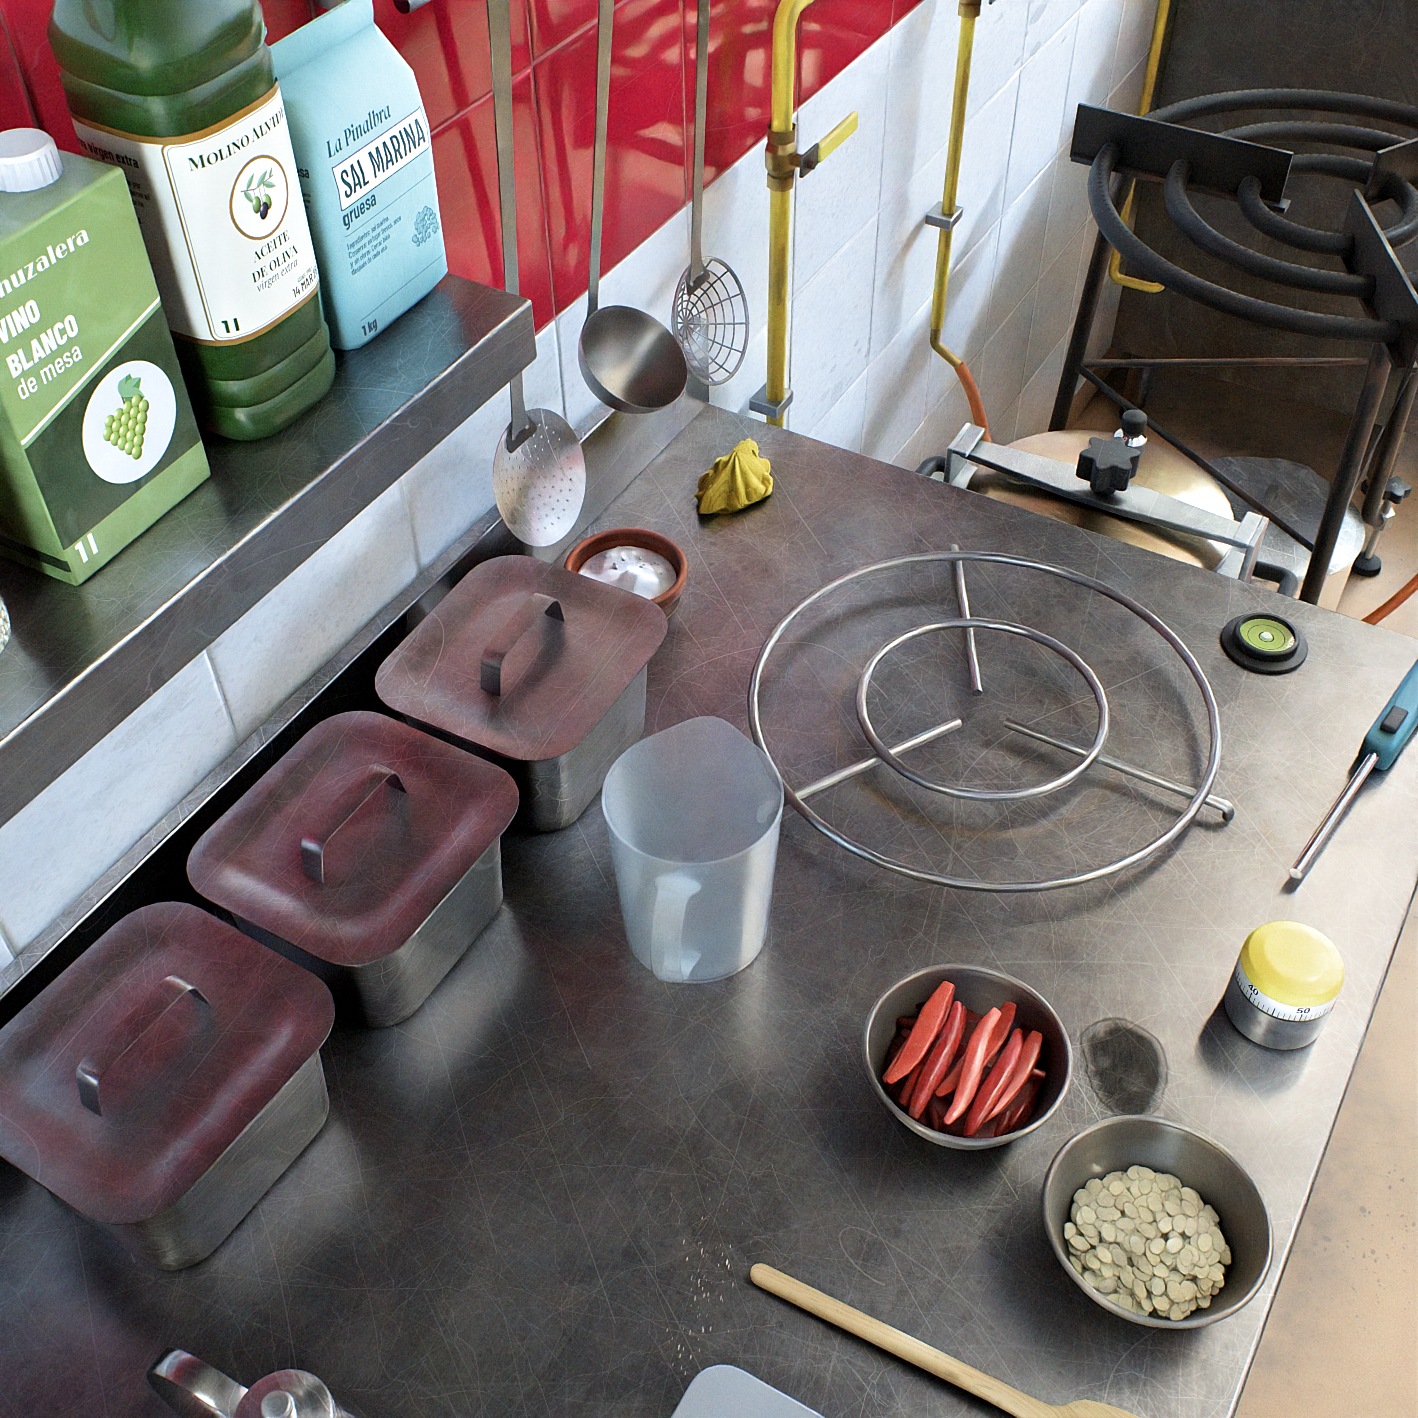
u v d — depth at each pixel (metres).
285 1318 0.901
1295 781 1.169
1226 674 1.246
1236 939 1.073
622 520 1.383
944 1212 0.941
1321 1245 1.847
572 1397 0.869
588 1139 0.976
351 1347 0.889
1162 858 1.121
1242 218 2.558
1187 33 2.419
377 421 0.829
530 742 1.066
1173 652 1.264
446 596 1.167
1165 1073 1.003
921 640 1.276
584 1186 0.954
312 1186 0.956
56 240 0.662
